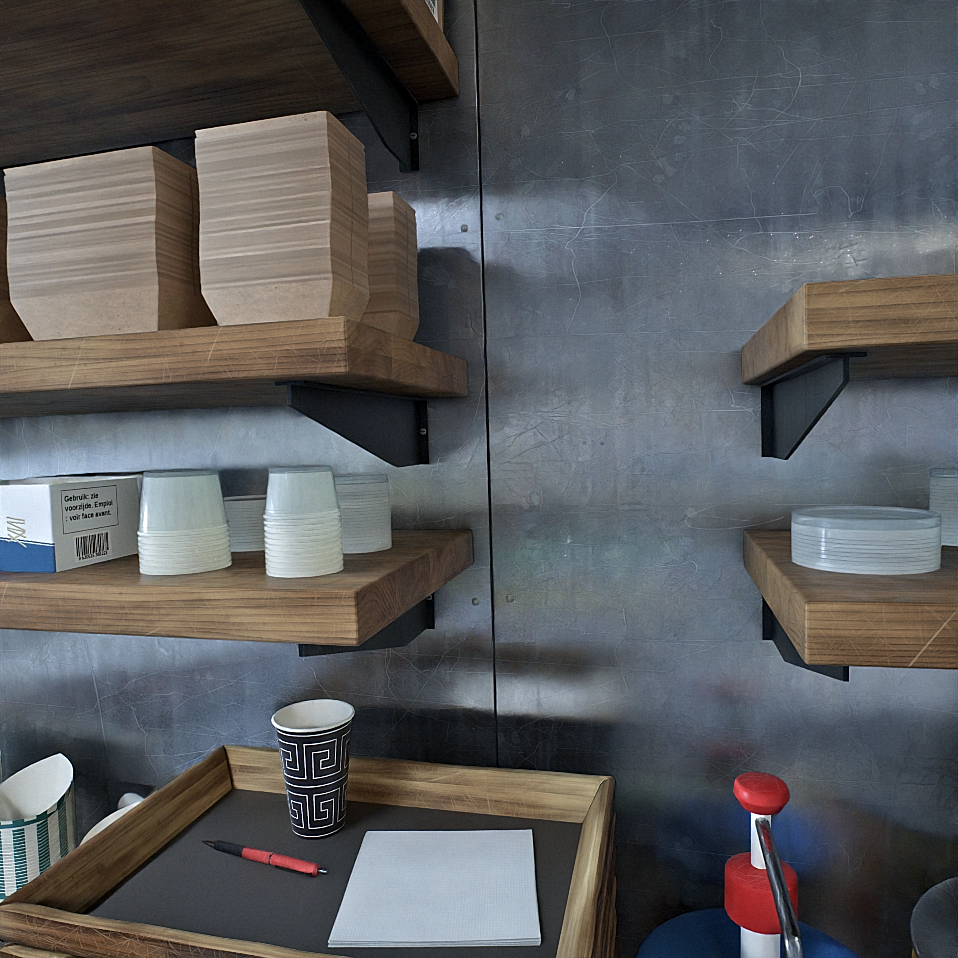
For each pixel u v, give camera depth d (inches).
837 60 27.90
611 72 29.94
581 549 31.45
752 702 30.14
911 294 16.28
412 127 31.90
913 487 28.20
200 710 36.53
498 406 31.94
